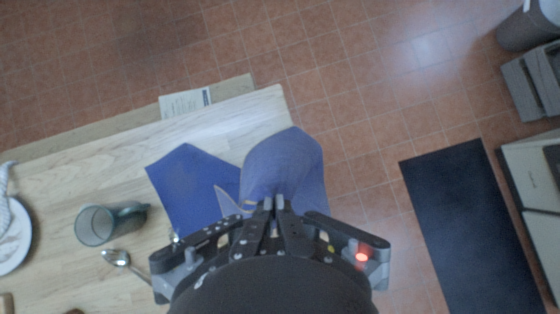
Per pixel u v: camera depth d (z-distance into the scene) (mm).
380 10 1285
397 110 1239
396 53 1263
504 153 1106
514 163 1072
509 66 1185
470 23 1257
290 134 417
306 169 325
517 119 1207
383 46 1269
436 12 1270
